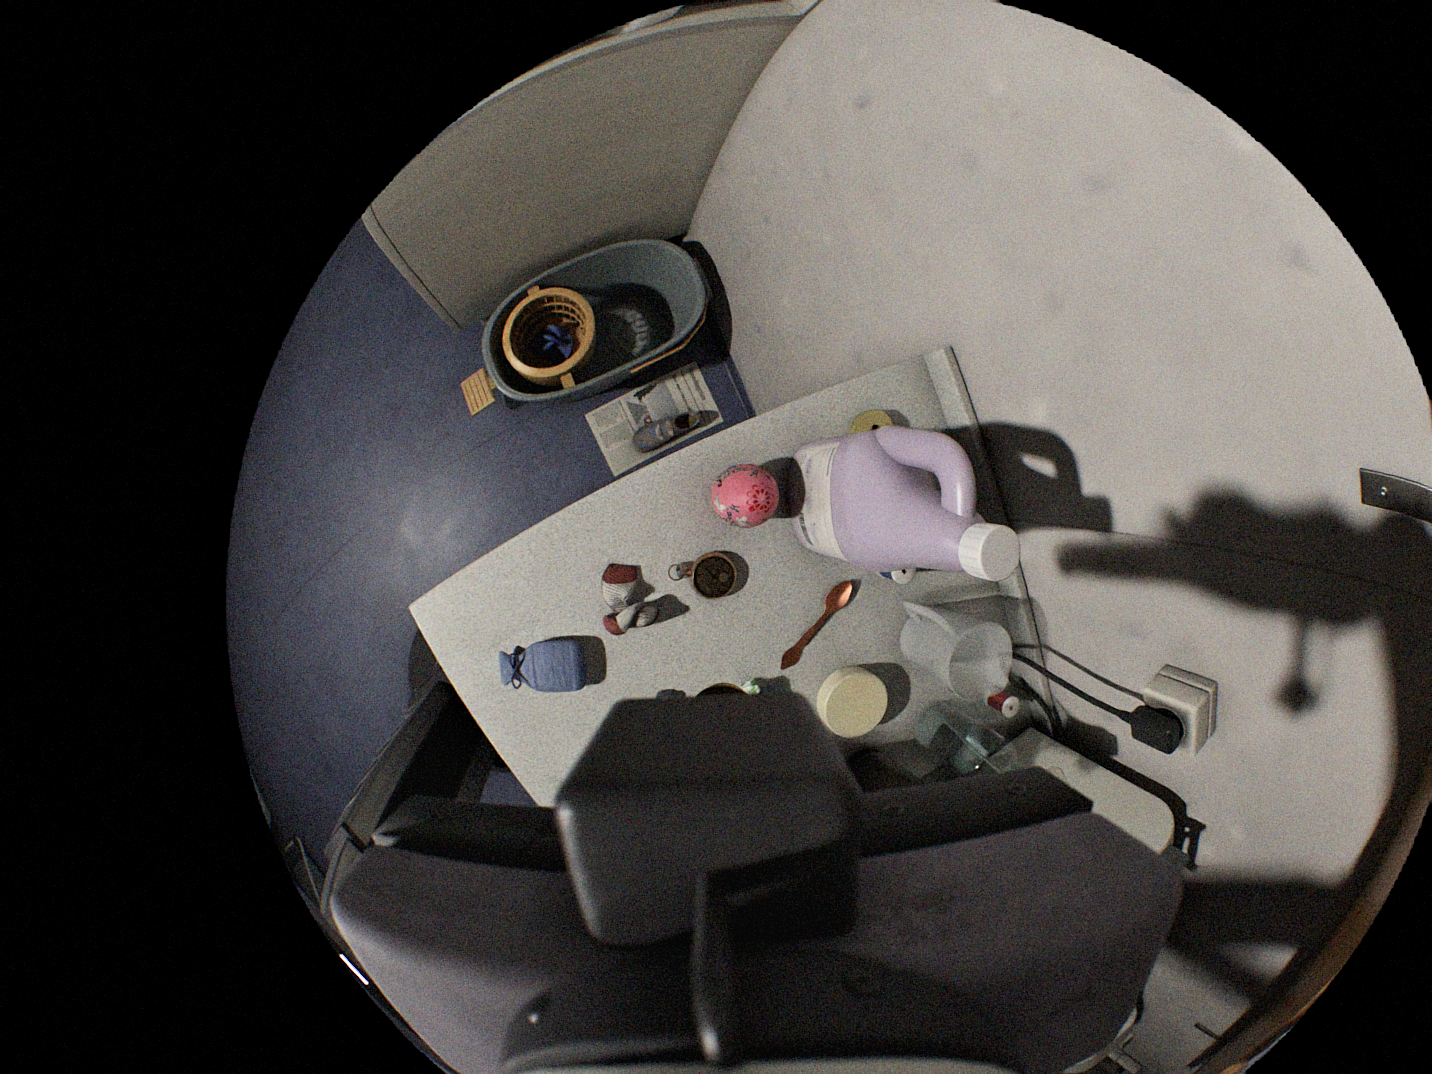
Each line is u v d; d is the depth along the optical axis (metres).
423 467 0.927
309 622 0.813
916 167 0.385
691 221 0.914
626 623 0.439
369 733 0.945
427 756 0.703
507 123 0.270
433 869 0.050
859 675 0.558
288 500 0.712
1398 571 0.186
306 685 0.819
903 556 0.358
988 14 0.155
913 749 0.644
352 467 0.823
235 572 0.554
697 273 0.882
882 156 0.407
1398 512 0.170
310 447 0.727
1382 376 0.140
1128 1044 0.992
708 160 0.664
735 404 1.225
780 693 0.080
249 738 0.605
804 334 0.780
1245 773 0.398
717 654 0.514
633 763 0.051
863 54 0.301
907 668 0.613
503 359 0.827
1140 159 0.210
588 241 0.773
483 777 0.854
